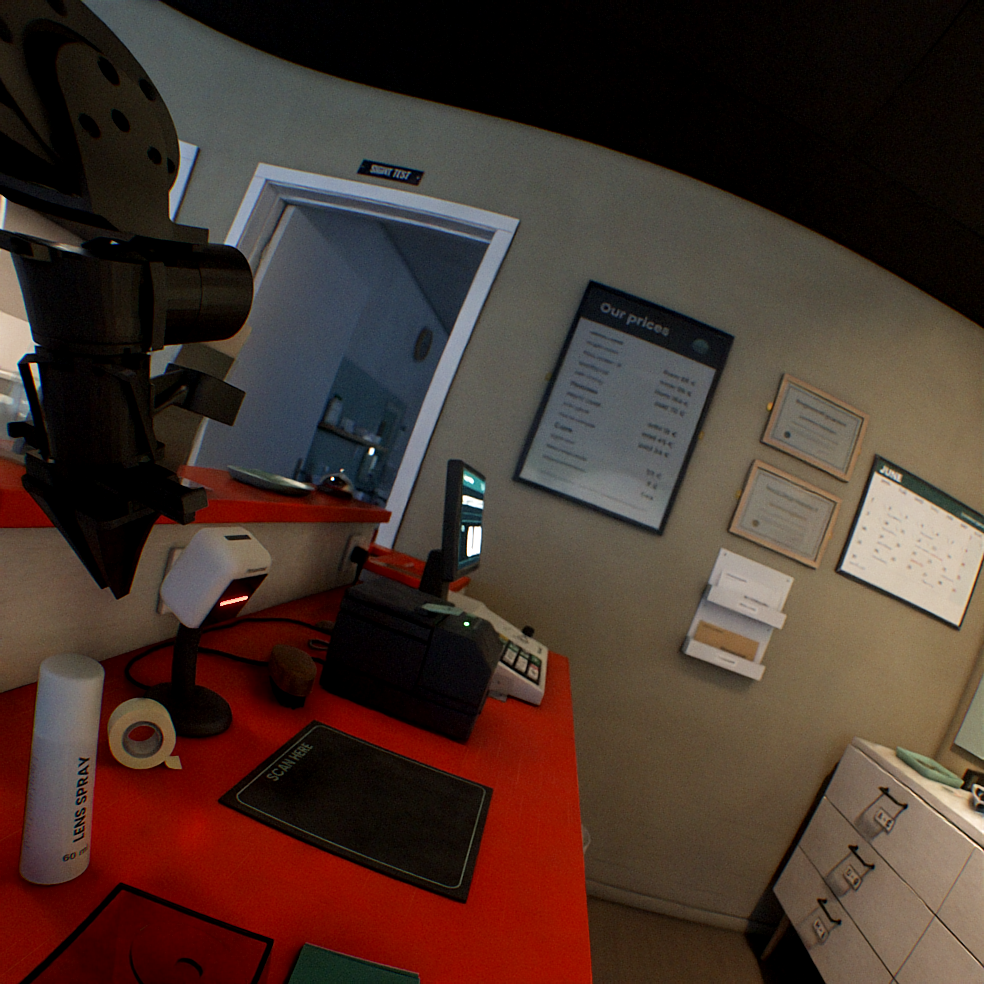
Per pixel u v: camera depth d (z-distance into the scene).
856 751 1.707
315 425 2.697
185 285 0.240
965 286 1.498
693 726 1.858
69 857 0.247
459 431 1.720
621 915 1.873
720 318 1.667
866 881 1.396
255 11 1.379
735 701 1.847
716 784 1.890
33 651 0.388
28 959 0.209
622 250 1.634
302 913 0.320
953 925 1.033
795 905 1.671
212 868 0.319
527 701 0.937
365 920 0.339
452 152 1.573
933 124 1.036
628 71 1.205
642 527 1.748
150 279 0.221
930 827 1.245
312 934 0.307
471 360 1.687
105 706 0.423
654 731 1.860
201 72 1.513
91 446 0.237
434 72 1.401
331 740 0.555
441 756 0.627
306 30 1.376
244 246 1.635
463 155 1.575
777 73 1.062
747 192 1.560
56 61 0.161
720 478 1.742
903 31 0.905
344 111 1.539
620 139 1.510
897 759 1.628
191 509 0.256
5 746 0.318
